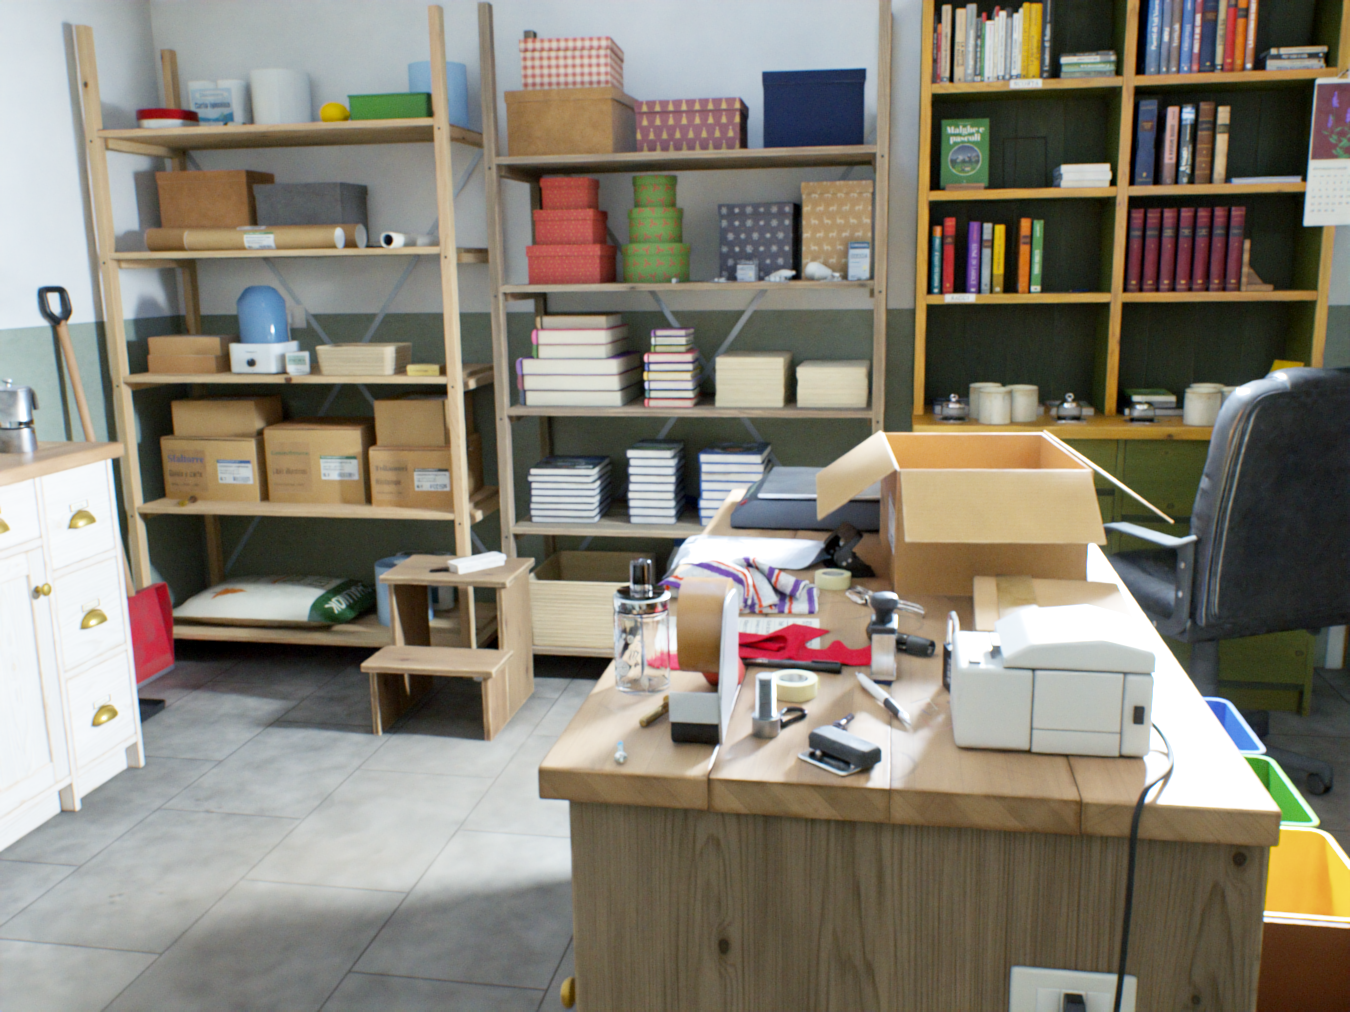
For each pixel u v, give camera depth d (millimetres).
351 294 4292
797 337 4045
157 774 3260
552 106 3621
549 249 3755
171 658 4117
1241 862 1123
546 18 3982
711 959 1240
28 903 2605
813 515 2217
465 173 4126
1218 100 3669
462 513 3848
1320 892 1949
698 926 1235
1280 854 1971
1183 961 1152
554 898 2591
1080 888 1155
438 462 3927
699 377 3838
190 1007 2229
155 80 4251
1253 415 2626
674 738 1248
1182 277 3580
